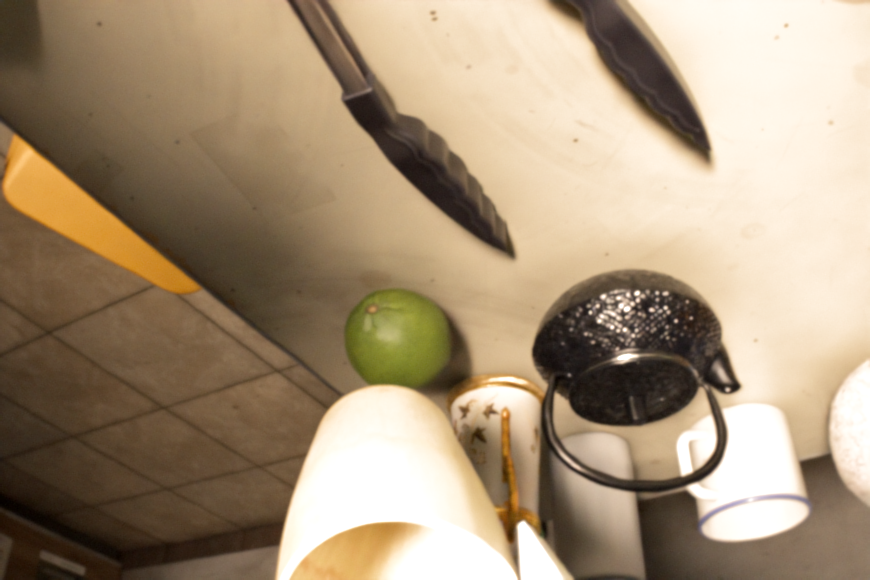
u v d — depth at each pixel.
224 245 0.471
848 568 1.743
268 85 0.379
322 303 0.514
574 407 0.483
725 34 0.348
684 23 0.345
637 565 0.579
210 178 0.428
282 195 0.438
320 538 0.213
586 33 0.331
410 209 0.445
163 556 2.976
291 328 0.537
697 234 0.455
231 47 0.361
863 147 0.396
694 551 1.981
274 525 2.772
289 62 0.368
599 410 0.485
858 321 0.519
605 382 0.460
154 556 3.002
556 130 0.397
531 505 0.532
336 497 0.228
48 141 0.407
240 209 0.447
